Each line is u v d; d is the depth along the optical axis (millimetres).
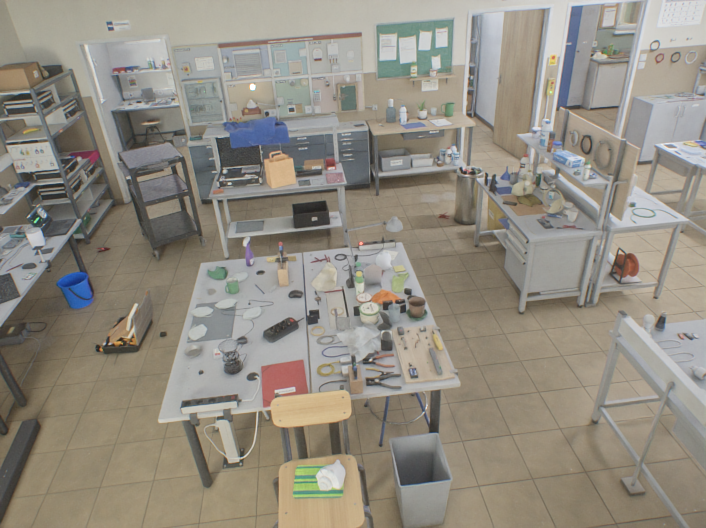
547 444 3228
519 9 6254
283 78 6322
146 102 8684
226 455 3210
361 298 3307
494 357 3942
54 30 5867
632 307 4368
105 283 5240
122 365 4129
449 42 6368
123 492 3118
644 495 2893
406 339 3035
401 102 6702
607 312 4331
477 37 8820
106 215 6716
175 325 4549
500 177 5034
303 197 6825
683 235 5356
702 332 2949
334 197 6762
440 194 6636
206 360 3006
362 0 6037
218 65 6187
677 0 6395
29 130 5576
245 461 3259
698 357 2778
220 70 6218
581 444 3213
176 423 3567
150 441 3444
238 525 2889
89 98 6282
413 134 6342
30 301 5034
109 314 4759
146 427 3552
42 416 3701
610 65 9092
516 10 6313
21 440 3410
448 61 6485
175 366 2977
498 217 5403
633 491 2886
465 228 5788
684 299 4419
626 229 4013
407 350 2951
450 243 5514
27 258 4245
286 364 2922
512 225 4310
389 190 6850
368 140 6579
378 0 6054
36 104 5186
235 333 3209
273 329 3183
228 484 3122
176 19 5938
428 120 6554
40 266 4113
